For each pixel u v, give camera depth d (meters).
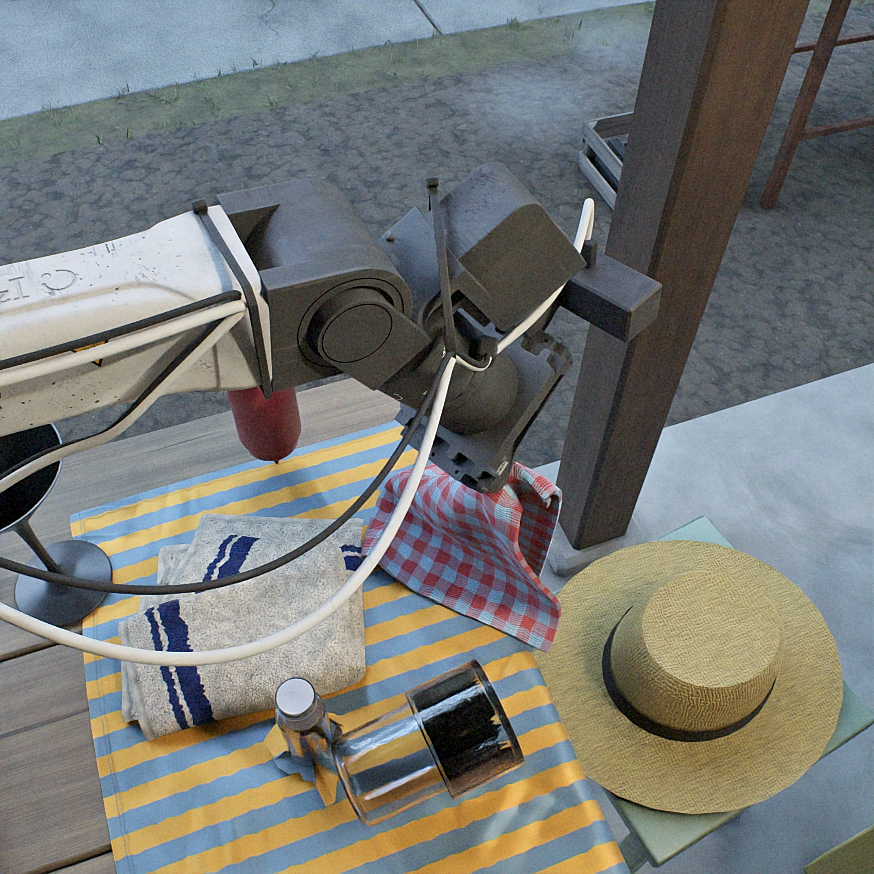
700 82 0.824
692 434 1.775
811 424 1.795
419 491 0.687
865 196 2.283
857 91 2.612
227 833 0.594
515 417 0.490
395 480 0.737
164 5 2.903
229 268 0.331
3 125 2.455
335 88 2.574
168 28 2.803
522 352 0.497
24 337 0.303
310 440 0.807
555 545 1.549
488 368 0.456
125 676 0.652
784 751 0.930
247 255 0.337
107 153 2.366
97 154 2.364
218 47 2.724
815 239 2.167
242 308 0.316
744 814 1.317
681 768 0.920
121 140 2.405
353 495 0.769
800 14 0.795
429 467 0.774
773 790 0.901
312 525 0.741
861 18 2.912
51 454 0.347
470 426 0.485
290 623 0.656
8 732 0.636
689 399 1.836
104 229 2.164
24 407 0.323
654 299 0.473
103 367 0.327
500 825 0.600
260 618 0.660
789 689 0.975
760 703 0.932
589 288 0.473
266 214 0.361
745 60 0.816
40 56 2.696
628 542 1.558
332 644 0.642
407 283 0.392
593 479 1.366
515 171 2.324
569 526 1.526
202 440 0.806
